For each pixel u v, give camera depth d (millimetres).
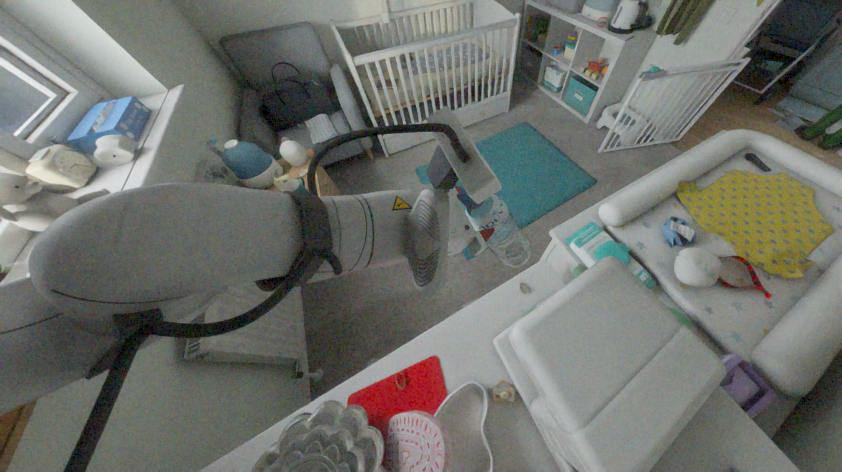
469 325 591
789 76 2576
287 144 1253
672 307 579
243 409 815
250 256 149
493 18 2063
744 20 1449
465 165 193
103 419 106
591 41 2150
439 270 208
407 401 505
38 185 585
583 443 262
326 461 401
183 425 640
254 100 1660
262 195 175
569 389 288
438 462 401
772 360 465
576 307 343
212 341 723
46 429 443
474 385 512
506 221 345
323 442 417
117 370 112
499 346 539
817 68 2318
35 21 814
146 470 543
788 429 466
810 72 2362
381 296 1402
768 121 2288
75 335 132
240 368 866
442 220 209
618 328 326
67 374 126
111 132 811
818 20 2065
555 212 1724
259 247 153
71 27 855
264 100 1532
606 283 362
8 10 779
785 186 750
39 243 108
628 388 288
